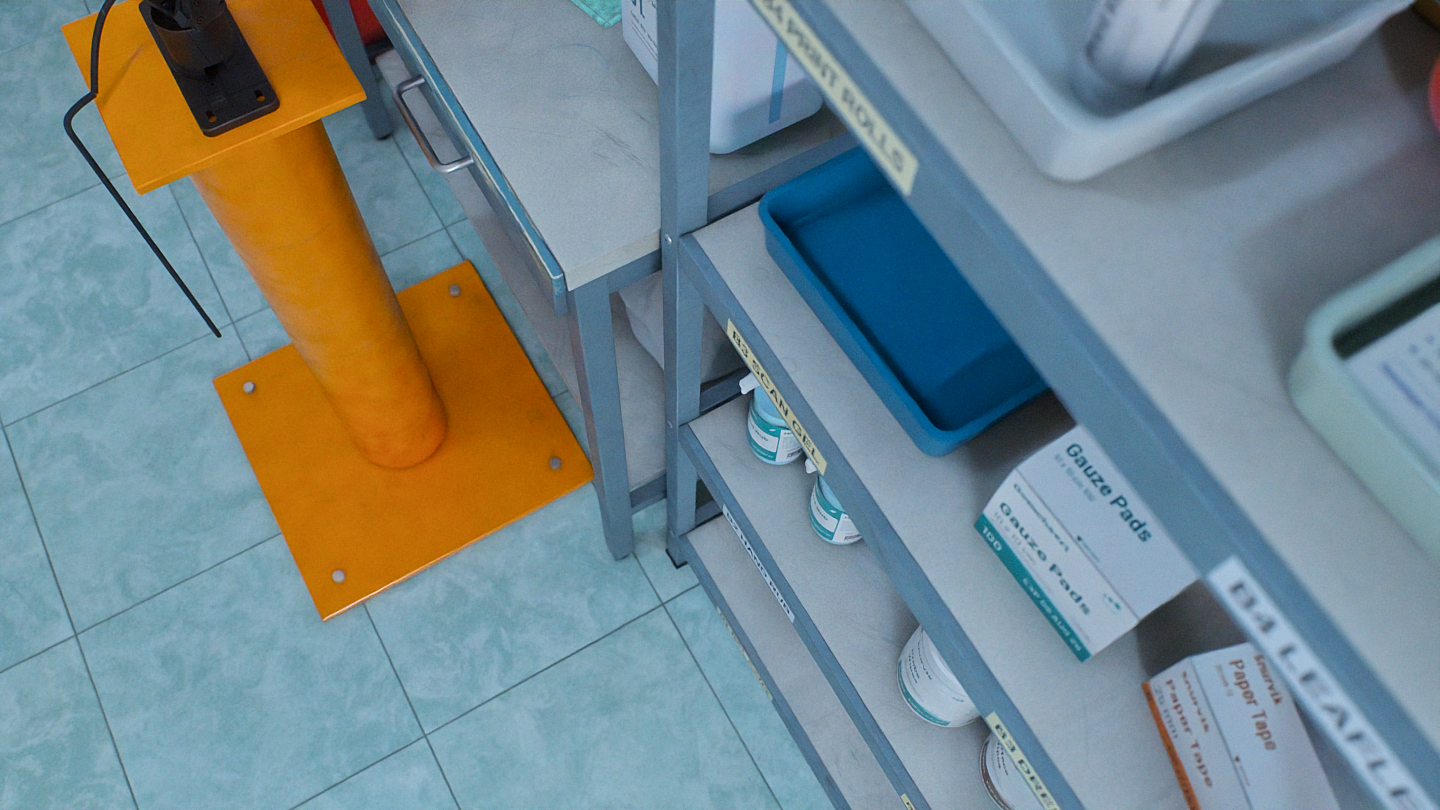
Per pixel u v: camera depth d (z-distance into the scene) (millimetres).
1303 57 532
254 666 1707
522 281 1765
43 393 1894
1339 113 559
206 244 2021
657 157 1049
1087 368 502
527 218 1019
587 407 1304
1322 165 545
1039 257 521
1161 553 731
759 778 1648
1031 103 514
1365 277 519
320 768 1646
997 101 541
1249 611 476
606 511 1588
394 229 2040
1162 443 481
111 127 1059
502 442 1853
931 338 921
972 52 541
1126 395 490
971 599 835
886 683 1188
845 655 1200
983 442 888
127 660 1708
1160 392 492
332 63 1095
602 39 1109
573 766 1652
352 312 1419
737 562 1639
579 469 1835
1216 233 528
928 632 857
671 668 1714
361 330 1460
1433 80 534
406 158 2107
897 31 577
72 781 1633
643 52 1059
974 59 542
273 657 1713
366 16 1986
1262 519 468
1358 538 465
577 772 1648
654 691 1699
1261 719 717
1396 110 560
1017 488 765
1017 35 571
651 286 1614
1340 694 447
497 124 1063
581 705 1689
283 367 1906
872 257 953
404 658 1715
